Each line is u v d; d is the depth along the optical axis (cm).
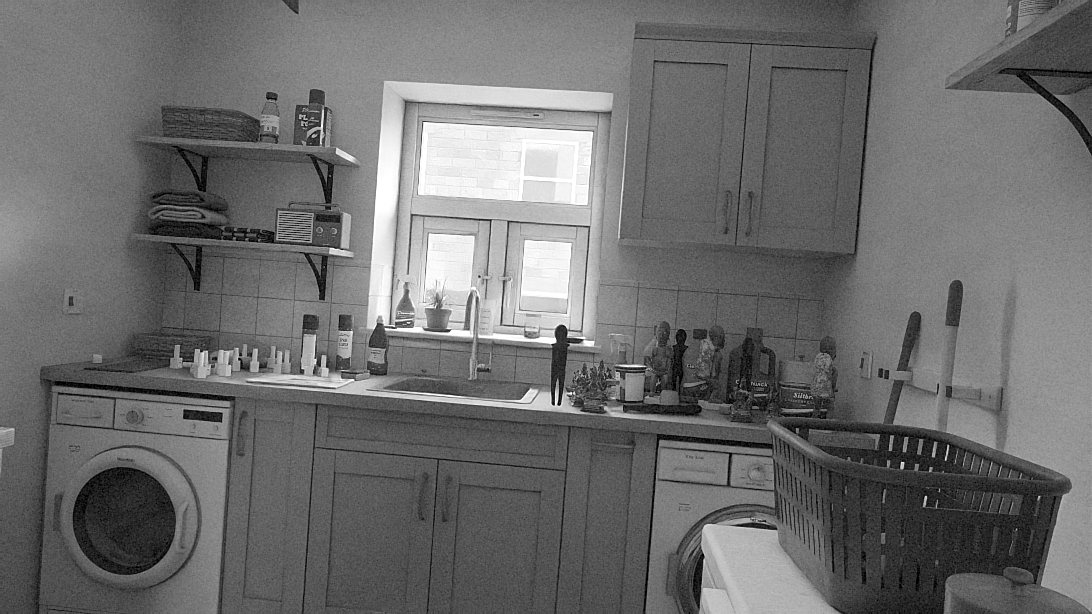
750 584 108.6
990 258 155.3
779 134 240.3
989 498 114.2
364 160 284.4
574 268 310.3
